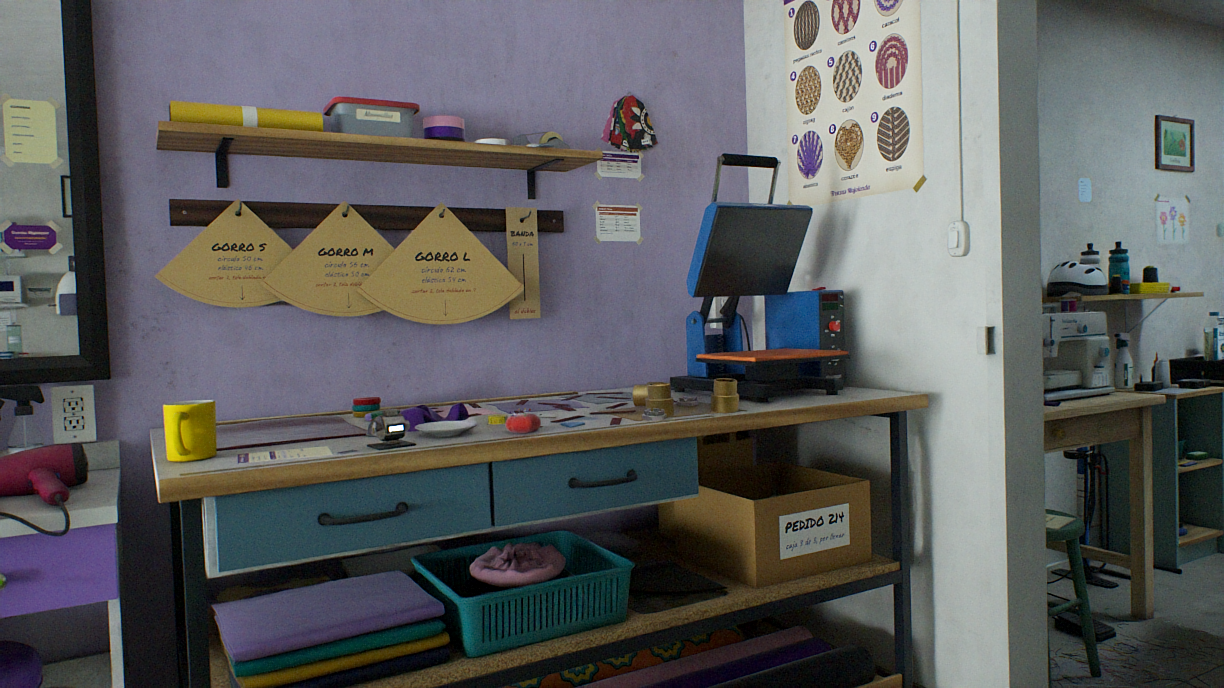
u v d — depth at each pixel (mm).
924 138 2111
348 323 2111
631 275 2508
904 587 2085
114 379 1867
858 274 2323
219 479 1297
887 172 2216
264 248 1981
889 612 2280
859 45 2280
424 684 1503
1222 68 4115
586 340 2437
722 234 2098
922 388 2150
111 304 1863
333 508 1394
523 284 2301
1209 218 4073
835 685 2011
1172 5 3767
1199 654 2589
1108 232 3673
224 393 1976
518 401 2195
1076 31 3545
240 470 1319
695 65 2610
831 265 2411
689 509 2136
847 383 2377
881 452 2279
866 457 2327
